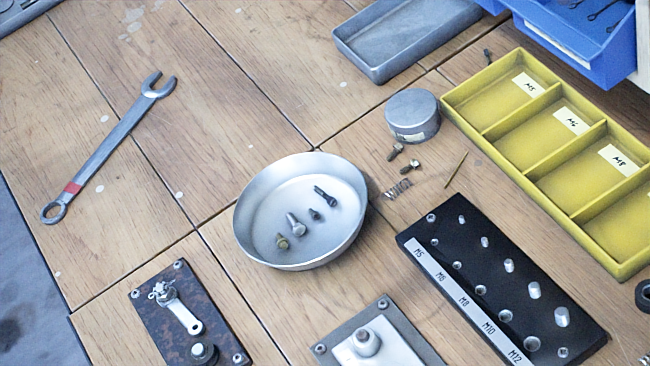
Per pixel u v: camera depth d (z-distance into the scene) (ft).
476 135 3.027
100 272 3.321
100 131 3.796
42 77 4.134
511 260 2.683
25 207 3.641
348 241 2.889
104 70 4.040
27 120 3.975
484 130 3.027
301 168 3.170
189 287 3.045
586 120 3.031
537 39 2.251
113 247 3.378
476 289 2.702
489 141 3.064
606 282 2.664
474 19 3.548
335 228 3.013
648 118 2.979
